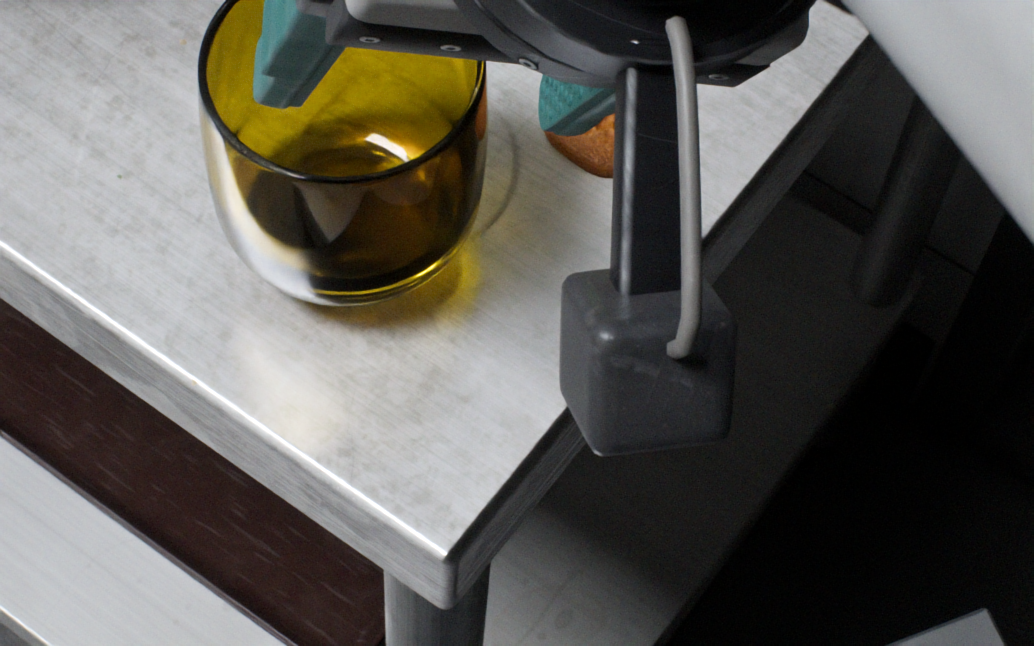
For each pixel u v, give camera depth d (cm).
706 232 63.7
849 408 147.4
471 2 34.8
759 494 127.6
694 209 32.0
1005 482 155.2
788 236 136.6
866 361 132.5
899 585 150.9
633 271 33.7
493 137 65.1
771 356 132.3
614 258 34.0
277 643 121.7
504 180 64.3
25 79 65.4
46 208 63.2
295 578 122.6
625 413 33.4
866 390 158.5
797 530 152.7
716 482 127.9
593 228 63.6
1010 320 141.4
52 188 63.5
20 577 123.0
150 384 62.7
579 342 33.7
